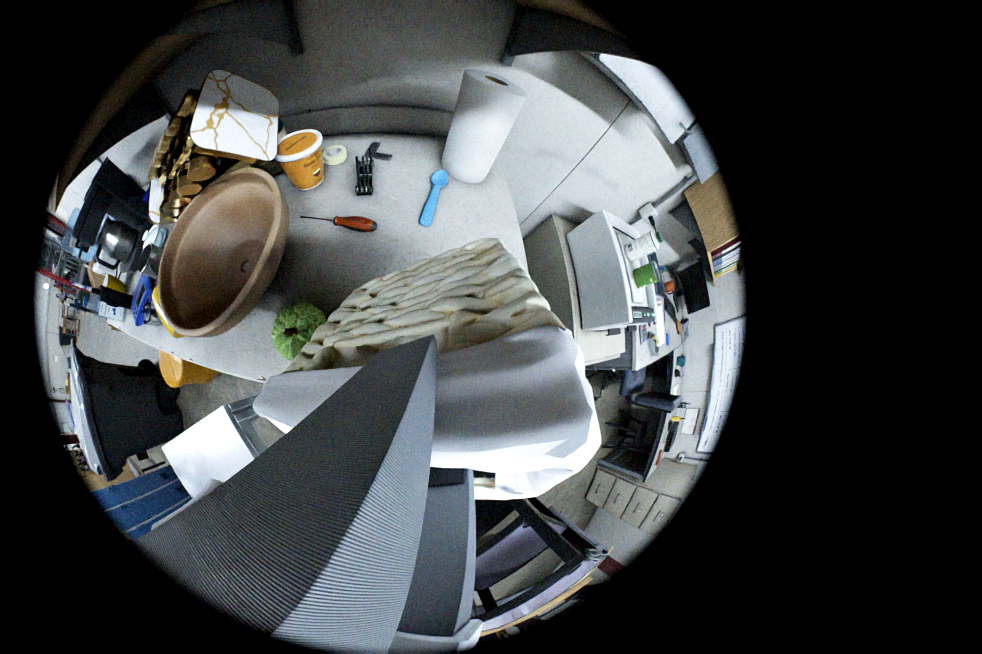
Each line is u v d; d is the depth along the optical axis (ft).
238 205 0.983
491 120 0.731
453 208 1.211
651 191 0.857
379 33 0.517
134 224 1.055
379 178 1.256
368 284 0.616
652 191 0.843
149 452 2.699
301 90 0.929
